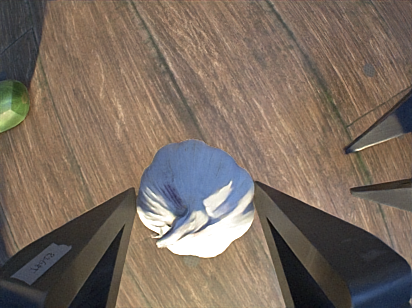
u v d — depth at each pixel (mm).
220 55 201
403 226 184
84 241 75
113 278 92
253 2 203
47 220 201
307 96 195
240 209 108
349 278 53
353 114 192
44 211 202
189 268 192
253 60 199
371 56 194
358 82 194
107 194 199
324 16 199
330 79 195
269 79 198
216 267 191
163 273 193
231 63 200
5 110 171
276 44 199
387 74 192
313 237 72
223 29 202
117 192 199
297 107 195
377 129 84
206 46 202
